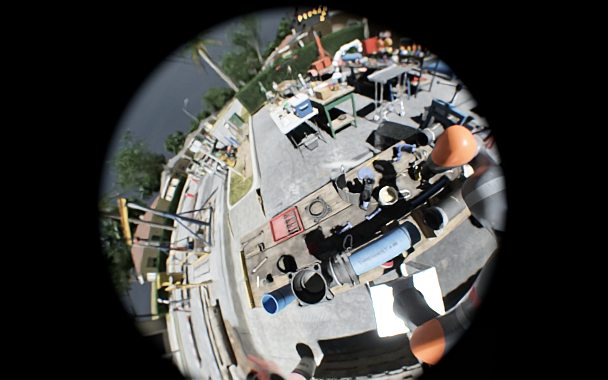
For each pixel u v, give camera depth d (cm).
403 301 42.3
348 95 130.1
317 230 83.3
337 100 135.4
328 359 84.0
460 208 29.2
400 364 40.2
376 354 65.3
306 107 135.5
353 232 71.3
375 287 58.3
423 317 26.6
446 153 19.6
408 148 62.7
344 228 72.8
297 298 40.7
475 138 12.6
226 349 143.5
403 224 41.9
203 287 299.4
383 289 55.4
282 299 50.2
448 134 16.8
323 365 76.1
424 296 39.0
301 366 83.2
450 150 17.9
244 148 365.4
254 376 101.9
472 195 13.4
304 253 82.2
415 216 52.0
